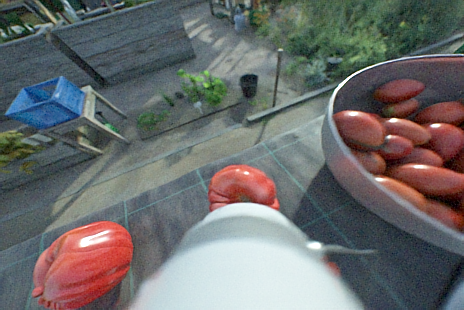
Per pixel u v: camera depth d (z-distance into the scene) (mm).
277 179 255
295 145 289
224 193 177
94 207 1110
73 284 147
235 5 2764
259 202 170
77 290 149
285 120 1328
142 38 1867
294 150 283
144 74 2212
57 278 142
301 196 235
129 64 2037
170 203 258
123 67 2038
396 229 195
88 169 1327
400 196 139
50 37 1663
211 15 3451
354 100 248
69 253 153
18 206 1208
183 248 55
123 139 1357
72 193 1204
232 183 174
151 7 1679
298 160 270
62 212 1123
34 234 1056
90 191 1193
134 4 1829
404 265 175
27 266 233
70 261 149
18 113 899
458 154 175
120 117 1700
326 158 189
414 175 153
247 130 1324
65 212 1119
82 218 263
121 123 1635
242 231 55
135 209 261
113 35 1742
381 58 1443
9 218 1155
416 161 173
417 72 217
